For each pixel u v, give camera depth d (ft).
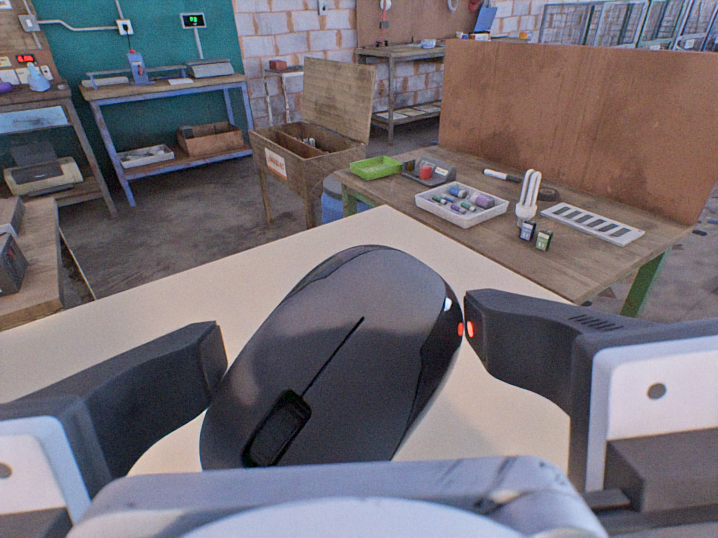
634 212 3.509
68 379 0.314
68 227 9.225
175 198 10.436
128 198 9.968
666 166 3.273
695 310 6.079
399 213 3.136
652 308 6.152
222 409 0.386
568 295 2.571
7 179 8.670
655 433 0.198
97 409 0.291
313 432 0.351
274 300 2.260
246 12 11.277
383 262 0.410
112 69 10.194
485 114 4.573
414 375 0.362
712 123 2.942
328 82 7.388
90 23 9.573
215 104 11.906
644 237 3.145
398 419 0.361
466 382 1.729
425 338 0.370
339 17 12.779
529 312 0.344
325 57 13.110
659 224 3.313
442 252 2.628
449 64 4.759
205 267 2.576
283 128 8.314
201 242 8.406
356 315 0.368
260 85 12.374
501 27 16.668
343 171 4.629
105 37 9.840
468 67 4.550
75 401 0.212
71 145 10.430
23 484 0.191
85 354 1.953
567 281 2.697
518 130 4.291
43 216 3.915
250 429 0.366
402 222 3.006
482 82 4.463
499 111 4.407
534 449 1.462
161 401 0.348
